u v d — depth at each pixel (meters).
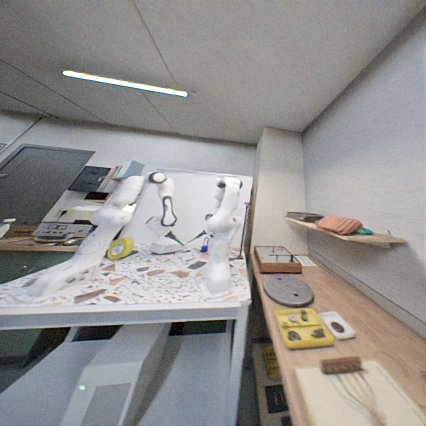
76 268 0.617
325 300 0.717
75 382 0.690
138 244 1.168
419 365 0.442
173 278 0.725
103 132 2.322
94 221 0.731
